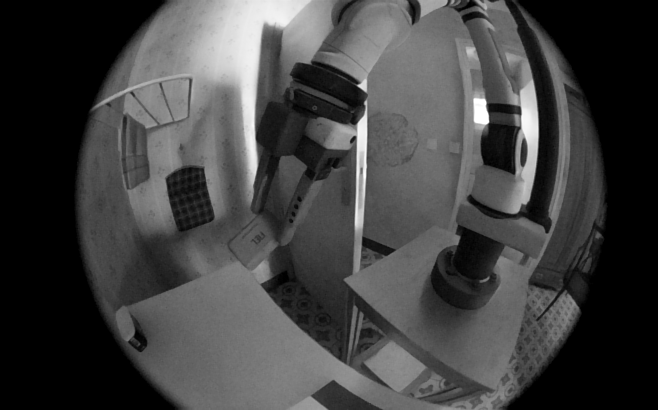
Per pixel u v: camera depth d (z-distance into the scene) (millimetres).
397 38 97
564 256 453
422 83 1005
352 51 92
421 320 222
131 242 303
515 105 125
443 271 274
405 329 210
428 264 359
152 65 227
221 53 528
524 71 639
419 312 239
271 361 153
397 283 315
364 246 1877
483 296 195
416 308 249
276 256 1228
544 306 467
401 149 1312
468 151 956
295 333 210
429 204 1277
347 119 130
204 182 711
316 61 101
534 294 680
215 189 789
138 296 204
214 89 607
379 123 1368
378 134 1402
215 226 825
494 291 193
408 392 380
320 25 456
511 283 229
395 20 75
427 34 770
